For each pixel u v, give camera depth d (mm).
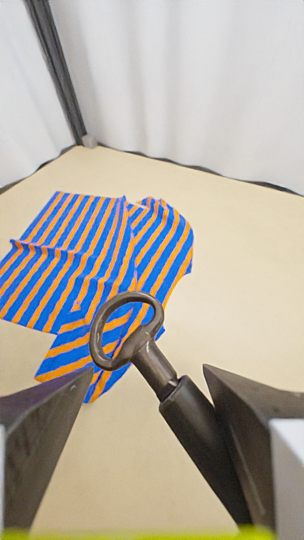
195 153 564
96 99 563
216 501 202
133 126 590
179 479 212
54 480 213
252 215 457
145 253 394
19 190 536
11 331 310
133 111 554
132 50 437
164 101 496
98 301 334
